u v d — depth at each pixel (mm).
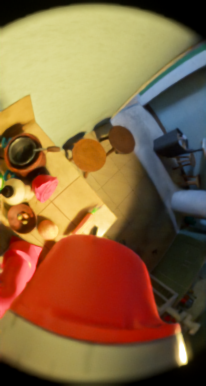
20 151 239
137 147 1394
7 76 89
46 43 61
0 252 296
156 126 1567
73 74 207
